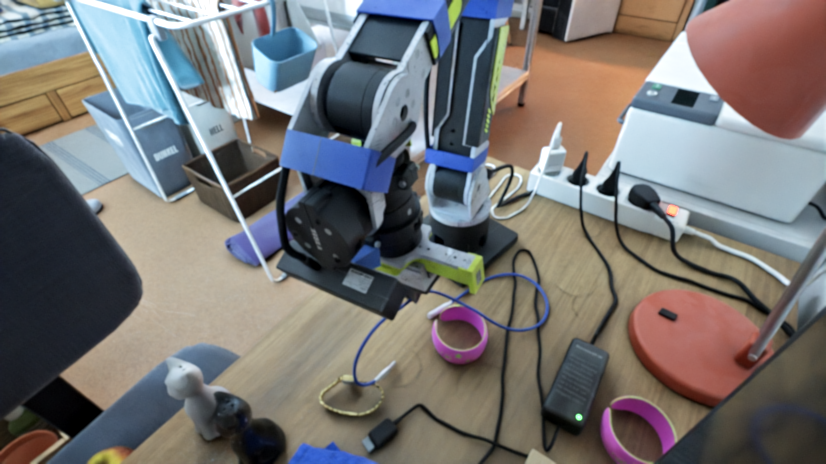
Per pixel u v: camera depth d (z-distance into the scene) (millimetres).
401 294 333
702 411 465
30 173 541
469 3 425
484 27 436
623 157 766
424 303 582
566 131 2413
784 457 119
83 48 2554
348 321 562
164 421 705
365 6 321
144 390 748
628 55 3288
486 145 542
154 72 1219
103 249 645
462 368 508
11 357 577
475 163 522
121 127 1720
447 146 524
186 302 1526
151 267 1660
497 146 2302
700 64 322
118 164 2214
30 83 2397
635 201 667
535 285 597
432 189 561
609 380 494
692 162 702
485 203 613
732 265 626
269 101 2236
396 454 436
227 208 1807
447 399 479
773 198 662
